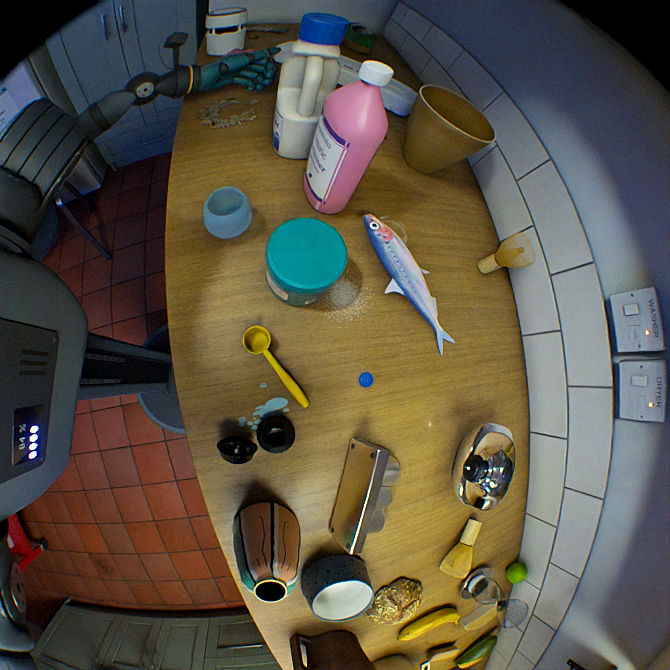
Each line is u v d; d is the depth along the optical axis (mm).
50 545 917
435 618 417
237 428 357
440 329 416
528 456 487
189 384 341
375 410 401
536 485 465
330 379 385
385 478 357
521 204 368
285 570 250
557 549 387
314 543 385
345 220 384
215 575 1188
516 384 470
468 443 391
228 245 347
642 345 209
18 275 97
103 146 727
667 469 176
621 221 196
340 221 383
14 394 111
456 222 433
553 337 393
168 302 330
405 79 413
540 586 413
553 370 406
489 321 450
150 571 1099
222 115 326
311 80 198
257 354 361
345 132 209
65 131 66
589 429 335
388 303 402
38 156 59
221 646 875
